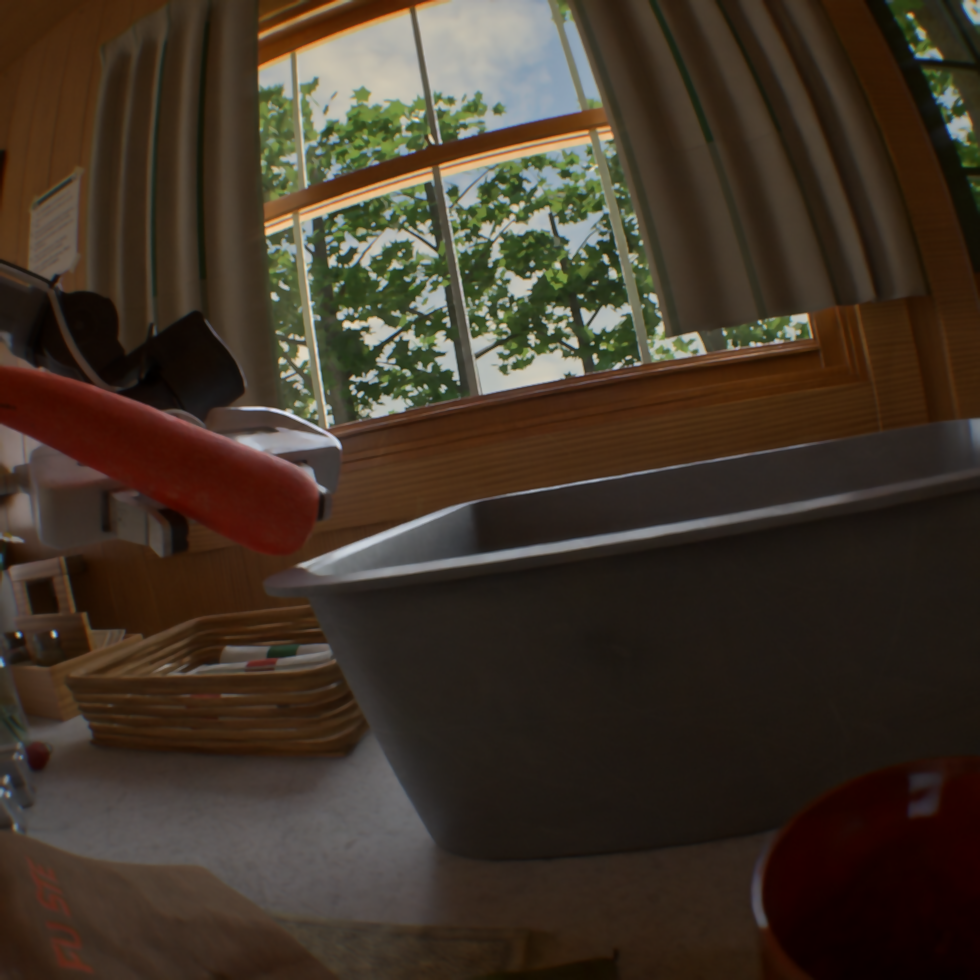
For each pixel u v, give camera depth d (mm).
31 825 287
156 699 410
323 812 318
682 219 810
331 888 242
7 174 1185
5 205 1189
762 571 202
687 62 771
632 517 552
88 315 335
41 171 1151
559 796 236
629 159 818
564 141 978
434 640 226
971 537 186
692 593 207
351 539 1045
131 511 258
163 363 379
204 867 259
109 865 200
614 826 236
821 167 758
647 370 950
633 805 232
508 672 225
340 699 401
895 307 822
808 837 216
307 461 365
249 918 202
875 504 175
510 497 575
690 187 811
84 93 1109
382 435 1043
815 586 200
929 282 812
